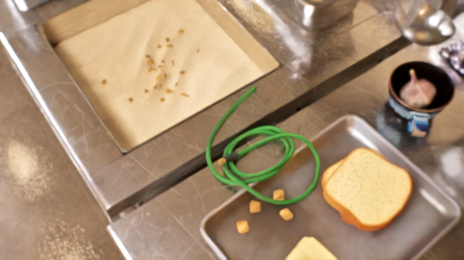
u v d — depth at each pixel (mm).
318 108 908
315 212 804
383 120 893
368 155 808
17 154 1928
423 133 837
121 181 838
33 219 1791
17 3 1012
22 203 1824
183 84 1044
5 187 1858
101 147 872
